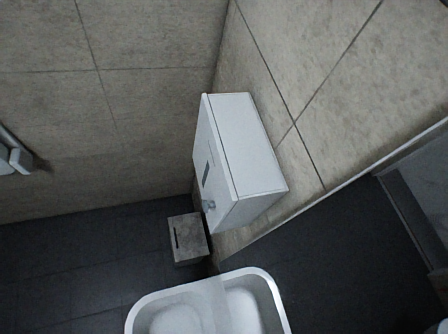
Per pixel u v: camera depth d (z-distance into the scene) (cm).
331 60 33.1
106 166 124.7
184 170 152.7
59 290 145.3
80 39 63.5
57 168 114.7
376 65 26.8
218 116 54.1
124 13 60.6
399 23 23.6
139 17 62.5
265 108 53.7
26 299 139.8
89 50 67.0
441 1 20.0
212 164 55.8
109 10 59.0
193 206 188.2
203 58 79.7
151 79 82.0
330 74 33.7
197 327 92.0
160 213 180.5
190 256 131.0
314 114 38.2
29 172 96.4
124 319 145.1
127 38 66.8
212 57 80.2
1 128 81.4
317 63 35.8
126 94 85.0
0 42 58.7
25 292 141.3
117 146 111.5
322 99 36.0
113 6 58.5
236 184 46.8
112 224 169.9
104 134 101.5
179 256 129.9
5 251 149.0
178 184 170.5
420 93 22.8
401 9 23.2
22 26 56.9
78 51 66.3
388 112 26.2
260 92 54.9
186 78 85.6
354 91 30.2
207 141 57.4
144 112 95.8
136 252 164.4
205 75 86.6
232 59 68.3
